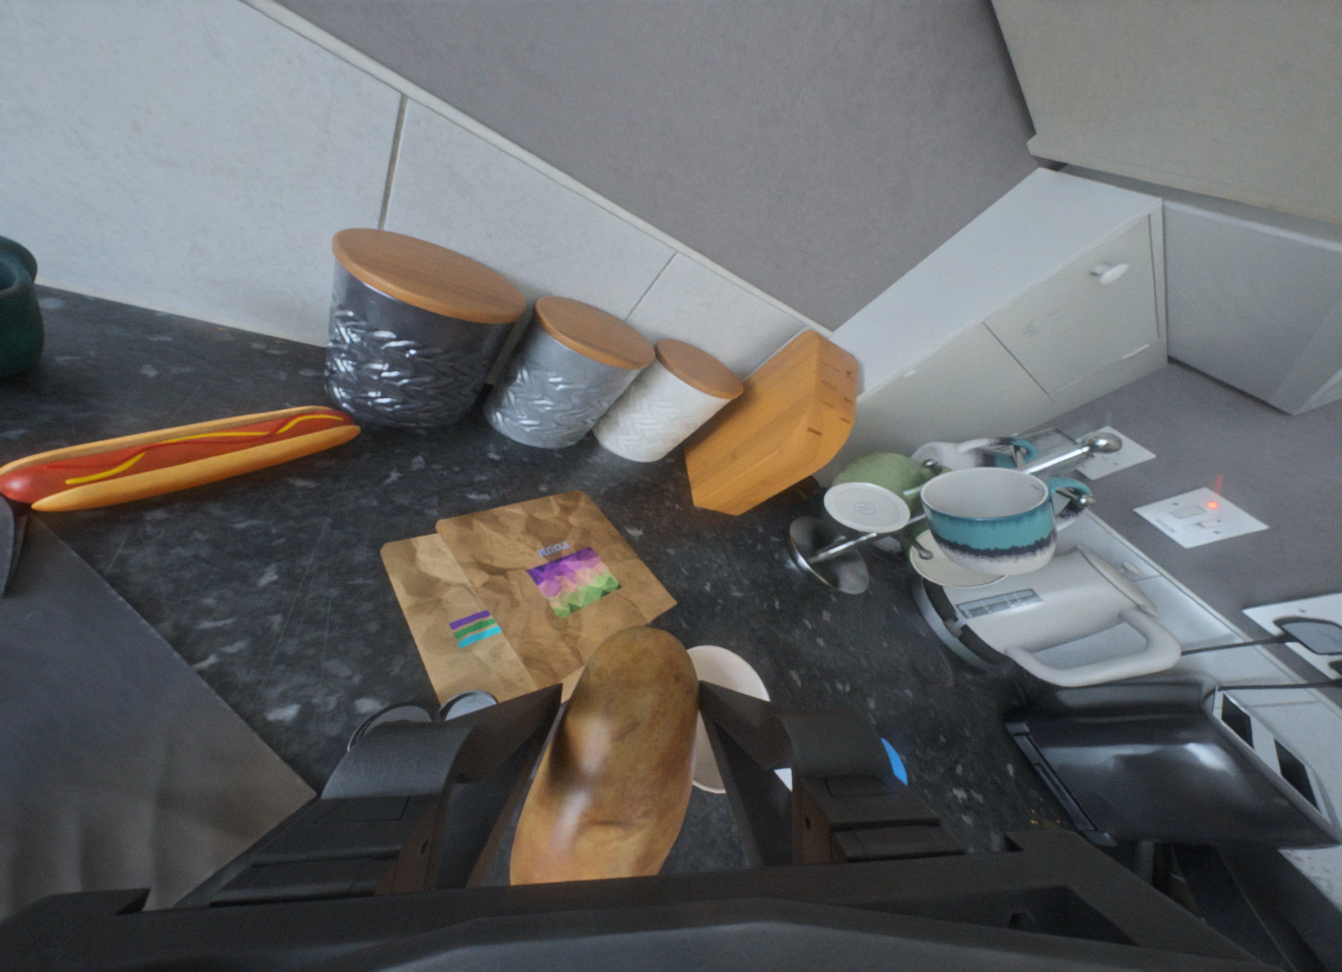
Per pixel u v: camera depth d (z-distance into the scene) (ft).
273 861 0.178
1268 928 1.342
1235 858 1.526
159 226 0.865
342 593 0.775
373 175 0.874
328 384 1.034
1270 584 1.706
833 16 0.838
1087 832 1.379
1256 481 1.784
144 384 0.859
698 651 0.950
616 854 0.333
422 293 0.808
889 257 1.444
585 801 0.343
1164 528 1.907
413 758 0.233
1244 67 0.647
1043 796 1.445
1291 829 1.100
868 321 1.613
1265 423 1.796
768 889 0.172
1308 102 0.633
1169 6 0.640
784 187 1.131
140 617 0.612
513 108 0.847
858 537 1.723
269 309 1.073
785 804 0.322
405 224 0.972
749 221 1.196
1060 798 1.412
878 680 1.428
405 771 0.227
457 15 0.719
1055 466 1.284
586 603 1.028
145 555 0.669
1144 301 1.455
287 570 0.756
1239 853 1.525
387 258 0.834
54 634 0.559
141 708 0.553
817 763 0.250
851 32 0.867
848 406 1.408
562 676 0.869
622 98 0.875
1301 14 0.548
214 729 0.572
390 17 0.703
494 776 0.333
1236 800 1.166
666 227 1.153
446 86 0.795
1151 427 2.057
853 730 0.270
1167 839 1.256
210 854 0.501
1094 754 1.391
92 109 0.702
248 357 1.037
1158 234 1.153
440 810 0.222
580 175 0.986
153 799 0.507
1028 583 1.752
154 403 0.843
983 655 1.854
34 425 0.715
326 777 0.599
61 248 0.859
